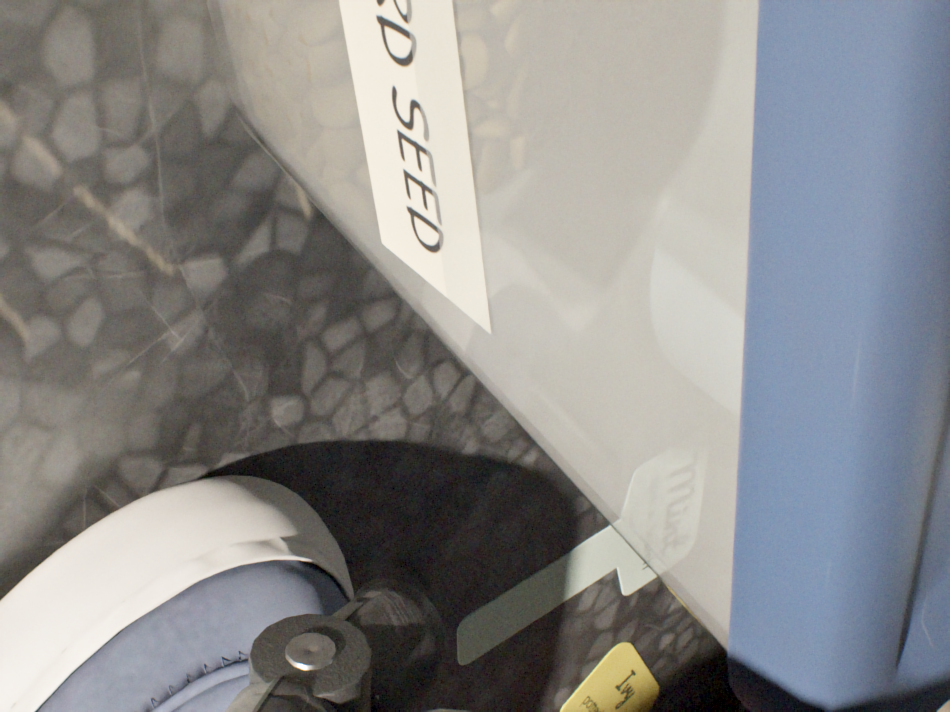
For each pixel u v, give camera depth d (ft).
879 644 0.393
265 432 0.870
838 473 0.330
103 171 0.702
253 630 0.761
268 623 0.765
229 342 0.813
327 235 0.818
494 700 1.215
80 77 0.667
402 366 0.918
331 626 0.626
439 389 0.954
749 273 0.324
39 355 0.735
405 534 1.013
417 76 0.476
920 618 0.432
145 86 0.692
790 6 0.269
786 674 0.398
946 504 0.396
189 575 0.761
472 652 1.150
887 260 0.284
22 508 0.780
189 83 0.707
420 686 0.641
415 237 0.545
